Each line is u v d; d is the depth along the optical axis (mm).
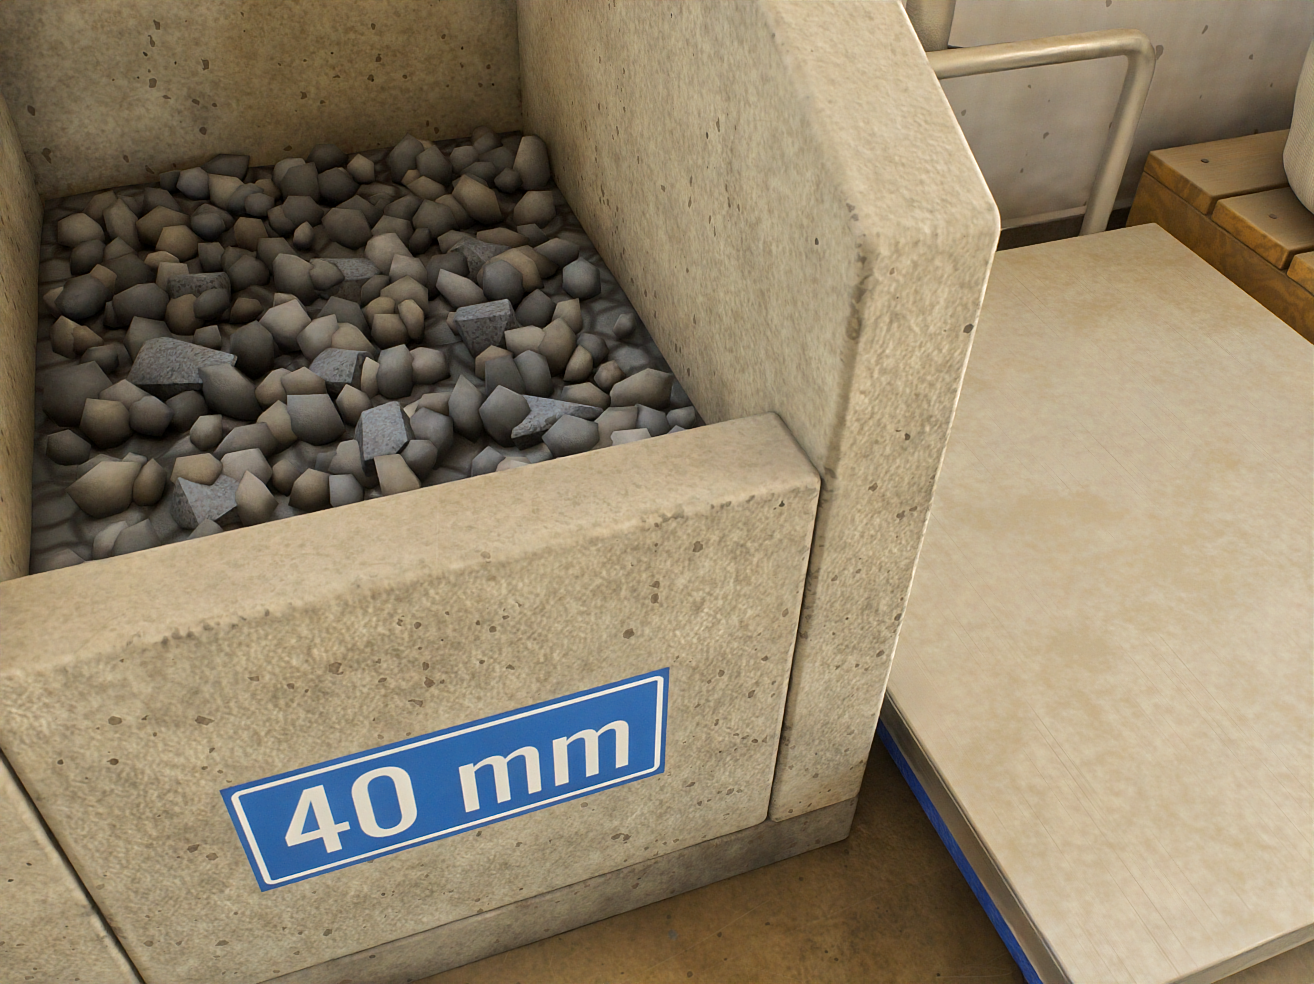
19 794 449
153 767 463
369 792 521
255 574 442
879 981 658
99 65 742
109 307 668
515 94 855
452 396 602
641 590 497
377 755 506
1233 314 974
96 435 594
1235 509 798
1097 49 947
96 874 494
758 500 486
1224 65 1157
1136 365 918
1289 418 873
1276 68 1184
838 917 686
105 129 769
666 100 572
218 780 482
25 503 557
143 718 444
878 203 424
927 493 523
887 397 473
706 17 504
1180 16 1098
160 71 758
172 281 663
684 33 531
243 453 566
